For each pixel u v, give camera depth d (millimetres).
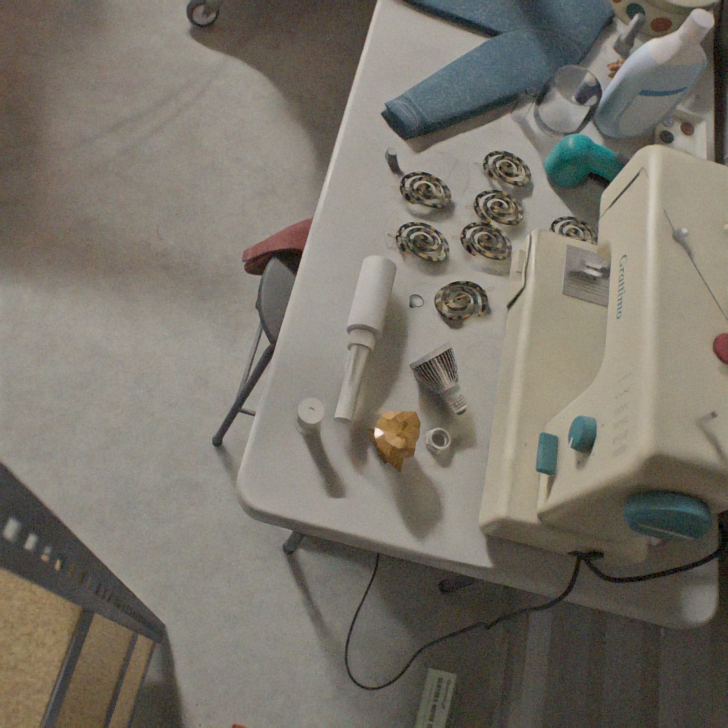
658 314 634
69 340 1574
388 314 907
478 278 956
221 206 1789
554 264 893
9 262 1618
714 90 1272
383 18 1115
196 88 1919
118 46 1922
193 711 1340
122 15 1967
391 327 900
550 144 1080
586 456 671
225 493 1511
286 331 869
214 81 1941
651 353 617
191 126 1867
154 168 1793
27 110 1786
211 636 1397
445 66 1083
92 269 1652
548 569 817
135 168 1782
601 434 653
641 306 647
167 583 1418
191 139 1851
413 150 1021
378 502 808
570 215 1033
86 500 1449
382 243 948
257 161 1865
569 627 1234
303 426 810
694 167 721
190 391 1584
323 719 1379
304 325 877
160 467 1505
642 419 592
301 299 890
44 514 355
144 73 1904
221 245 1745
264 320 1192
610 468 618
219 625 1407
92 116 1817
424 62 1095
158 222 1735
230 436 1562
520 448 783
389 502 810
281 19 2081
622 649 1053
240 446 1557
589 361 846
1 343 1541
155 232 1722
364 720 1392
